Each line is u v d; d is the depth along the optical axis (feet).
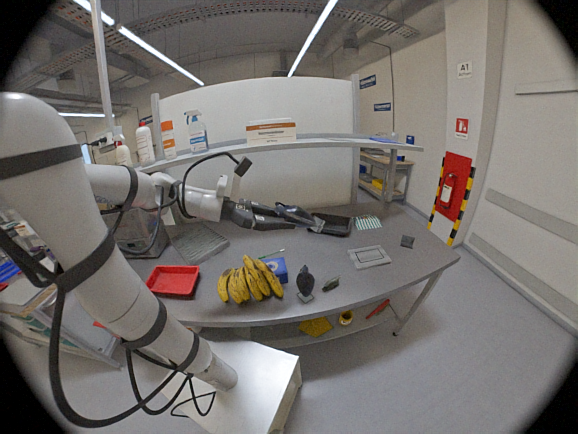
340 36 8.615
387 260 2.224
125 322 0.401
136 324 0.443
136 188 0.718
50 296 1.221
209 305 1.733
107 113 1.994
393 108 9.693
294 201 3.920
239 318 1.613
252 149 2.276
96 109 8.223
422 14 4.318
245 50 13.727
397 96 8.957
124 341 0.446
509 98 2.717
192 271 2.156
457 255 2.071
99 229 0.372
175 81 14.161
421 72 6.280
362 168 14.991
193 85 12.709
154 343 0.514
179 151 2.754
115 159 15.898
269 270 1.921
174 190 1.064
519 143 2.841
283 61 15.296
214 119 2.882
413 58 6.333
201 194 1.224
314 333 3.392
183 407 0.856
